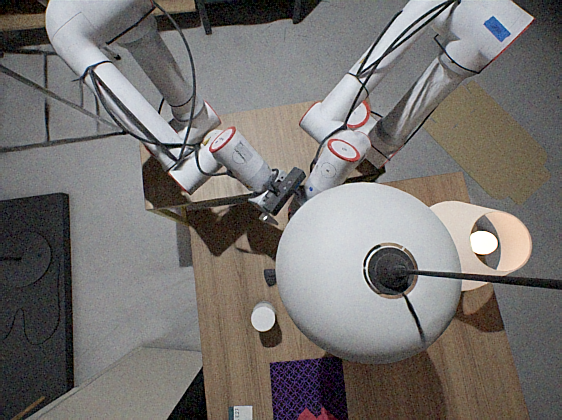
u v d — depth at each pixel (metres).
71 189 1.788
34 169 1.805
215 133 0.749
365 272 0.370
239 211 1.048
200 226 1.038
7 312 1.610
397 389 0.957
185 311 1.678
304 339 0.979
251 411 0.941
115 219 1.760
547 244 1.765
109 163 1.817
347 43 1.974
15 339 1.588
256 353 0.970
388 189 0.429
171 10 1.794
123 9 0.654
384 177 1.823
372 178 1.277
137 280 1.703
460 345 0.982
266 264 1.018
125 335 1.653
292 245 0.423
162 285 1.700
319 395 0.949
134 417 0.948
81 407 0.984
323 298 0.375
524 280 0.169
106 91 0.663
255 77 1.925
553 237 1.772
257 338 0.978
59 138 1.840
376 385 0.958
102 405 1.005
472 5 0.645
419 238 0.377
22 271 1.629
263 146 1.208
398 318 0.360
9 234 1.679
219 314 0.989
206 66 1.934
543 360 1.658
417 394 0.956
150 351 1.568
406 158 1.845
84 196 1.781
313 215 0.420
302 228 0.420
